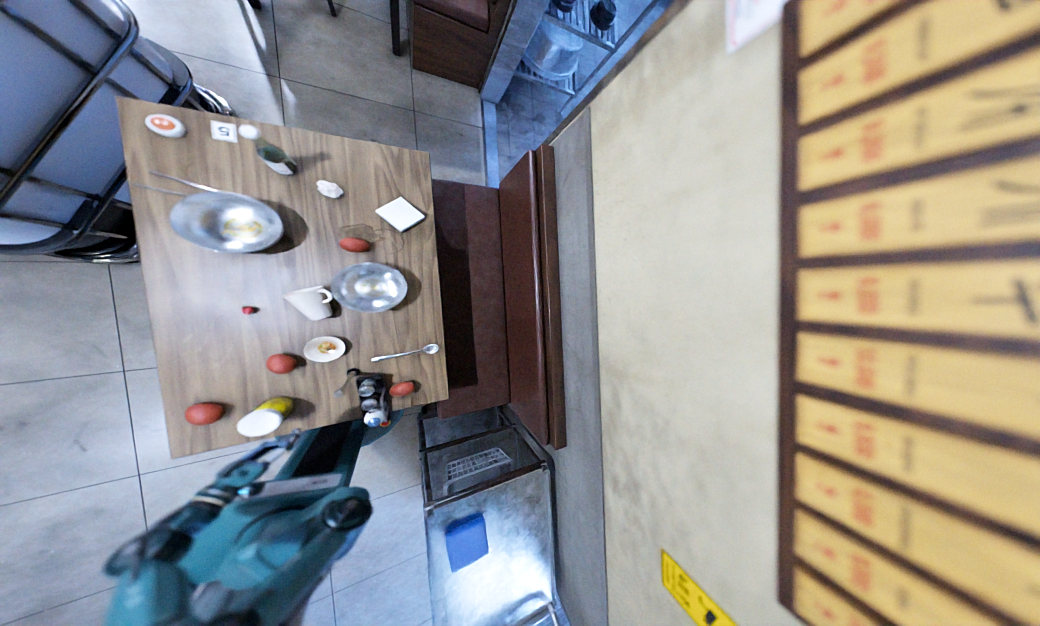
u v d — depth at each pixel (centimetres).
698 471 54.2
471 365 128.4
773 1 38.5
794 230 37.9
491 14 126.5
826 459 36.6
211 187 68.8
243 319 72.3
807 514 38.4
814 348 36.2
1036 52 22.5
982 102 24.7
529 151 93.8
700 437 53.3
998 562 25.6
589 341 83.8
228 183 70.2
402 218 86.1
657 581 66.1
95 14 66.3
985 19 24.3
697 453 54.2
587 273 82.3
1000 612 26.2
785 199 38.5
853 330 33.5
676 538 60.2
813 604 38.2
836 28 32.4
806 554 38.5
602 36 140.0
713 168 47.6
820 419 36.2
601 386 80.5
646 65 58.5
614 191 69.9
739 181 44.1
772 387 42.0
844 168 32.6
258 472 51.7
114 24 72.3
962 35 25.4
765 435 43.3
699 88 48.8
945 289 27.1
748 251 43.7
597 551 88.0
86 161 79.2
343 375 83.0
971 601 27.5
